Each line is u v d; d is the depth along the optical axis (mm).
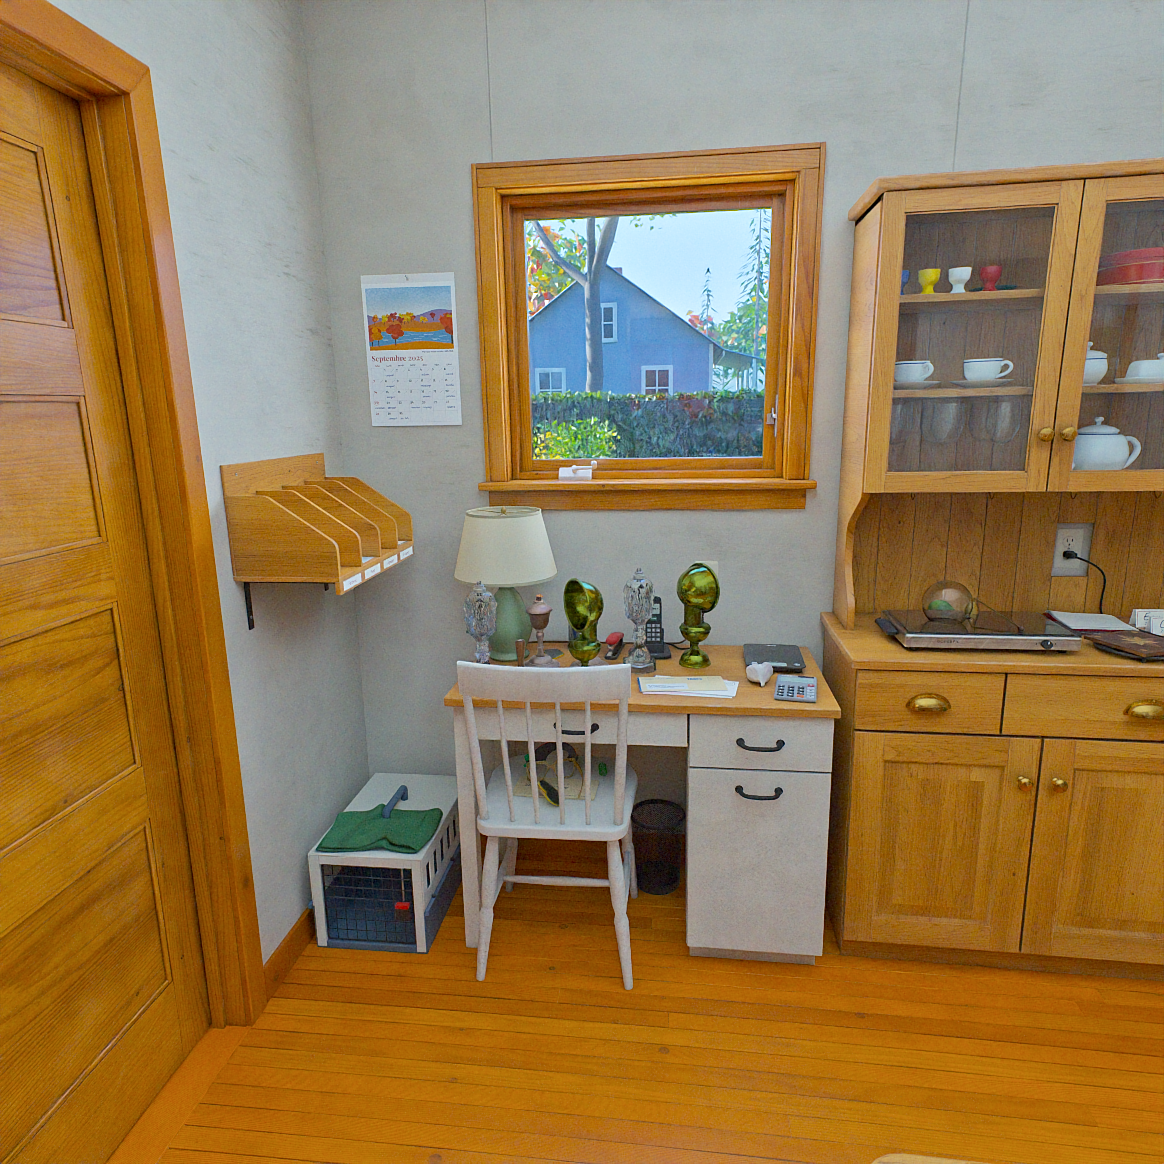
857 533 2232
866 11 1982
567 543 2376
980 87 1987
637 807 2452
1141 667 1795
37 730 1394
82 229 1479
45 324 1397
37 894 1391
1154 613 2092
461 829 2090
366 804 2379
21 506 1356
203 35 1711
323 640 2287
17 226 1349
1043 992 1982
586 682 1779
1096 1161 1553
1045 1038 1842
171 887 1750
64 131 1438
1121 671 1802
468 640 2486
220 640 1750
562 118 2120
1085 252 1760
